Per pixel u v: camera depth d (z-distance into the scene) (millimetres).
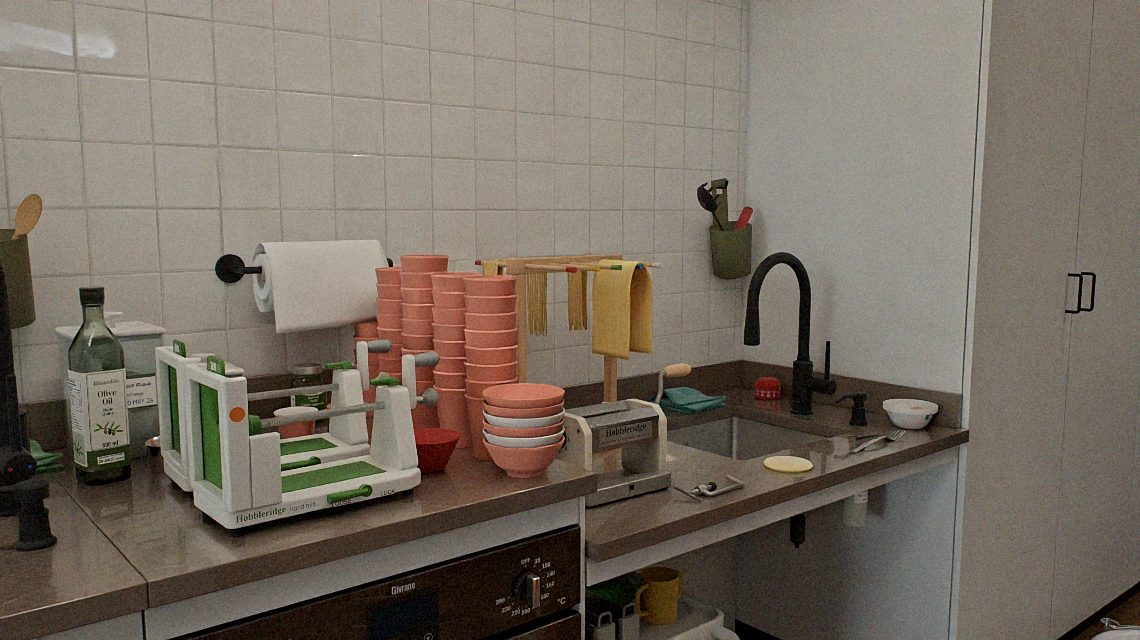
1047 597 2466
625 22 2175
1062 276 2328
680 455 1842
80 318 1480
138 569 971
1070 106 2262
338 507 1167
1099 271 2480
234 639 1021
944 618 2156
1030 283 2212
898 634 2255
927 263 2119
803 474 1711
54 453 1434
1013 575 2311
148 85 1512
